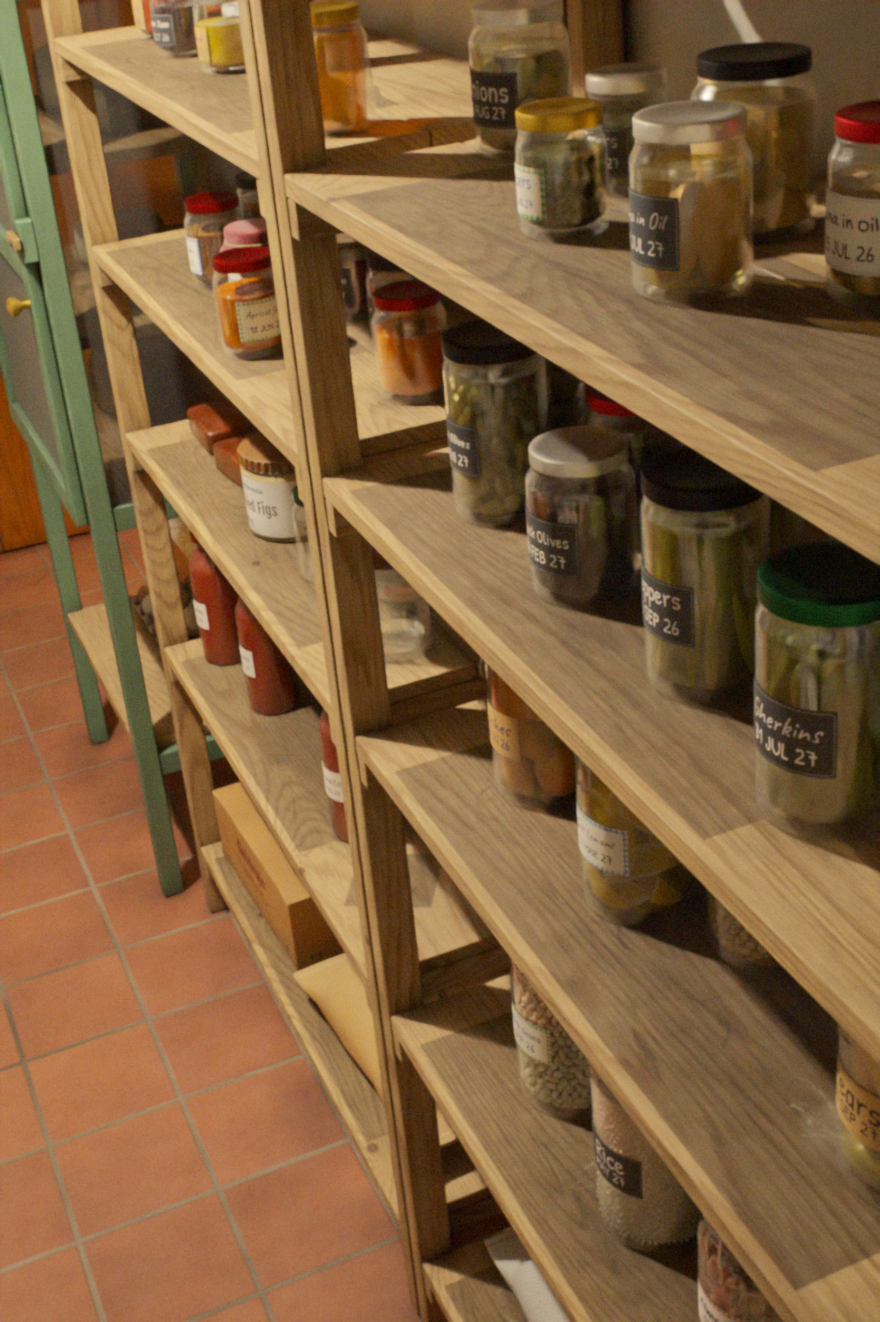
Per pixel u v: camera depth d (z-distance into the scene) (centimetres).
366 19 217.6
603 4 153.0
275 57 143.1
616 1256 158.0
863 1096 110.7
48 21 228.4
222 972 281.7
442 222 128.8
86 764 343.1
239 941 288.6
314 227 148.3
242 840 269.2
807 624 97.0
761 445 85.9
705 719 116.9
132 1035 269.8
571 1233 160.8
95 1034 270.8
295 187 144.9
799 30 132.3
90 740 350.4
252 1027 269.1
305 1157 243.7
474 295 113.9
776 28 135.0
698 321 103.6
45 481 323.0
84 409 260.0
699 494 111.2
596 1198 164.3
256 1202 237.0
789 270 111.1
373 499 154.8
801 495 82.0
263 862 261.3
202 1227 233.8
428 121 161.6
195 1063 262.9
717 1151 119.9
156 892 302.9
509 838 155.3
